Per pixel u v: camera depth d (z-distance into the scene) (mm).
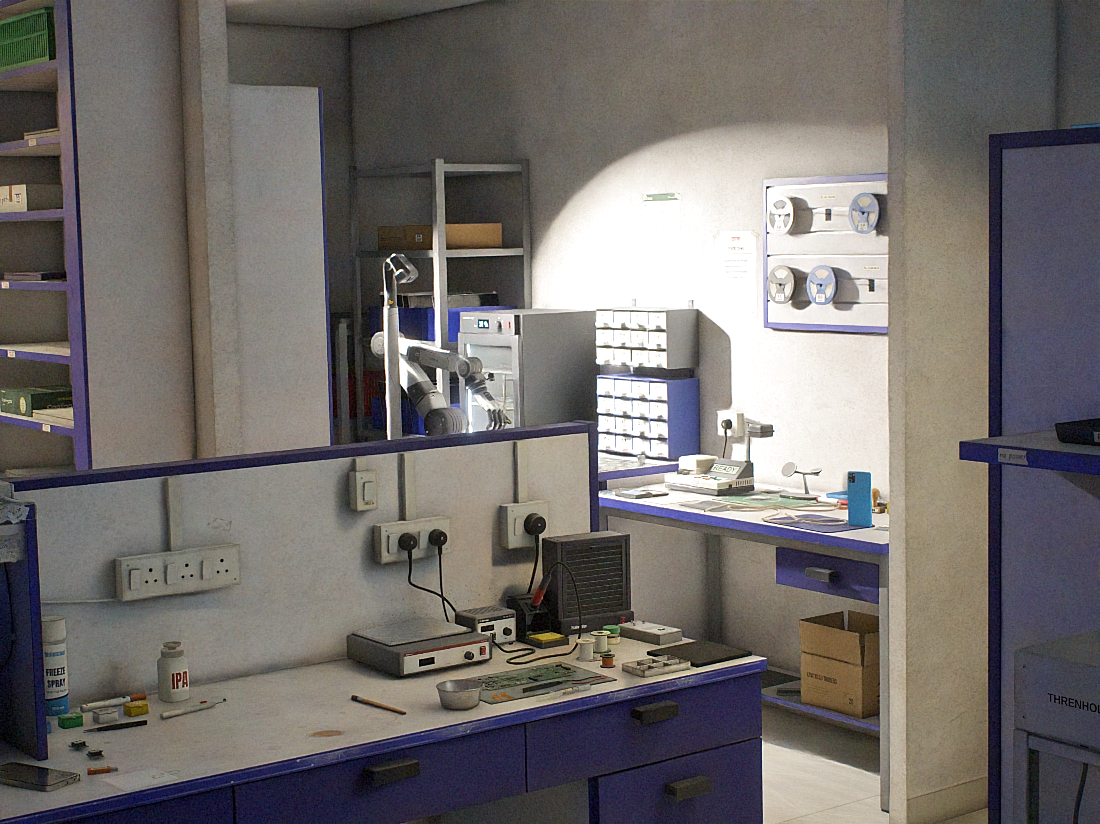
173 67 4972
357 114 8286
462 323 7006
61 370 5766
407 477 3954
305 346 5179
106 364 4914
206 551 3659
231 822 3104
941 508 5002
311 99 5139
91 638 3562
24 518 3135
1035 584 2356
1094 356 2255
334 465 3860
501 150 7396
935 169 4899
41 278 5252
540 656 3880
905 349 4876
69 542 3522
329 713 3453
